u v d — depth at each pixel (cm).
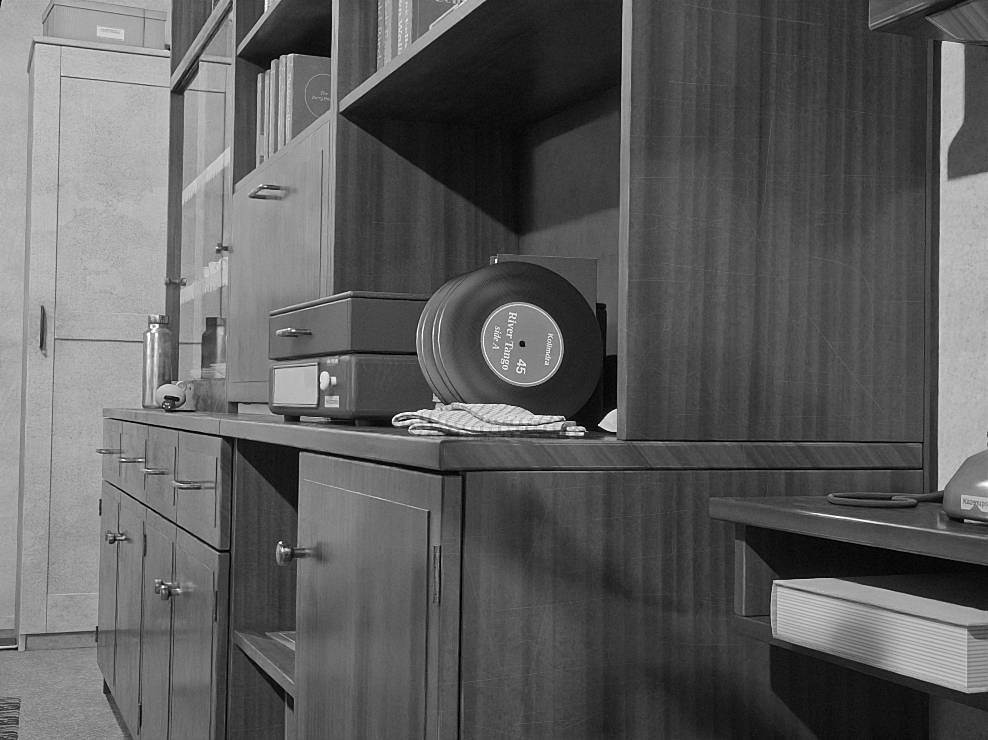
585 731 107.9
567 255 194.6
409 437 111.7
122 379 436.1
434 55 166.9
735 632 108.2
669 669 110.8
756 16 115.3
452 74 176.4
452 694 104.0
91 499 431.8
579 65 170.7
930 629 83.3
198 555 212.0
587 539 108.3
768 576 108.1
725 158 113.9
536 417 114.2
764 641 104.3
